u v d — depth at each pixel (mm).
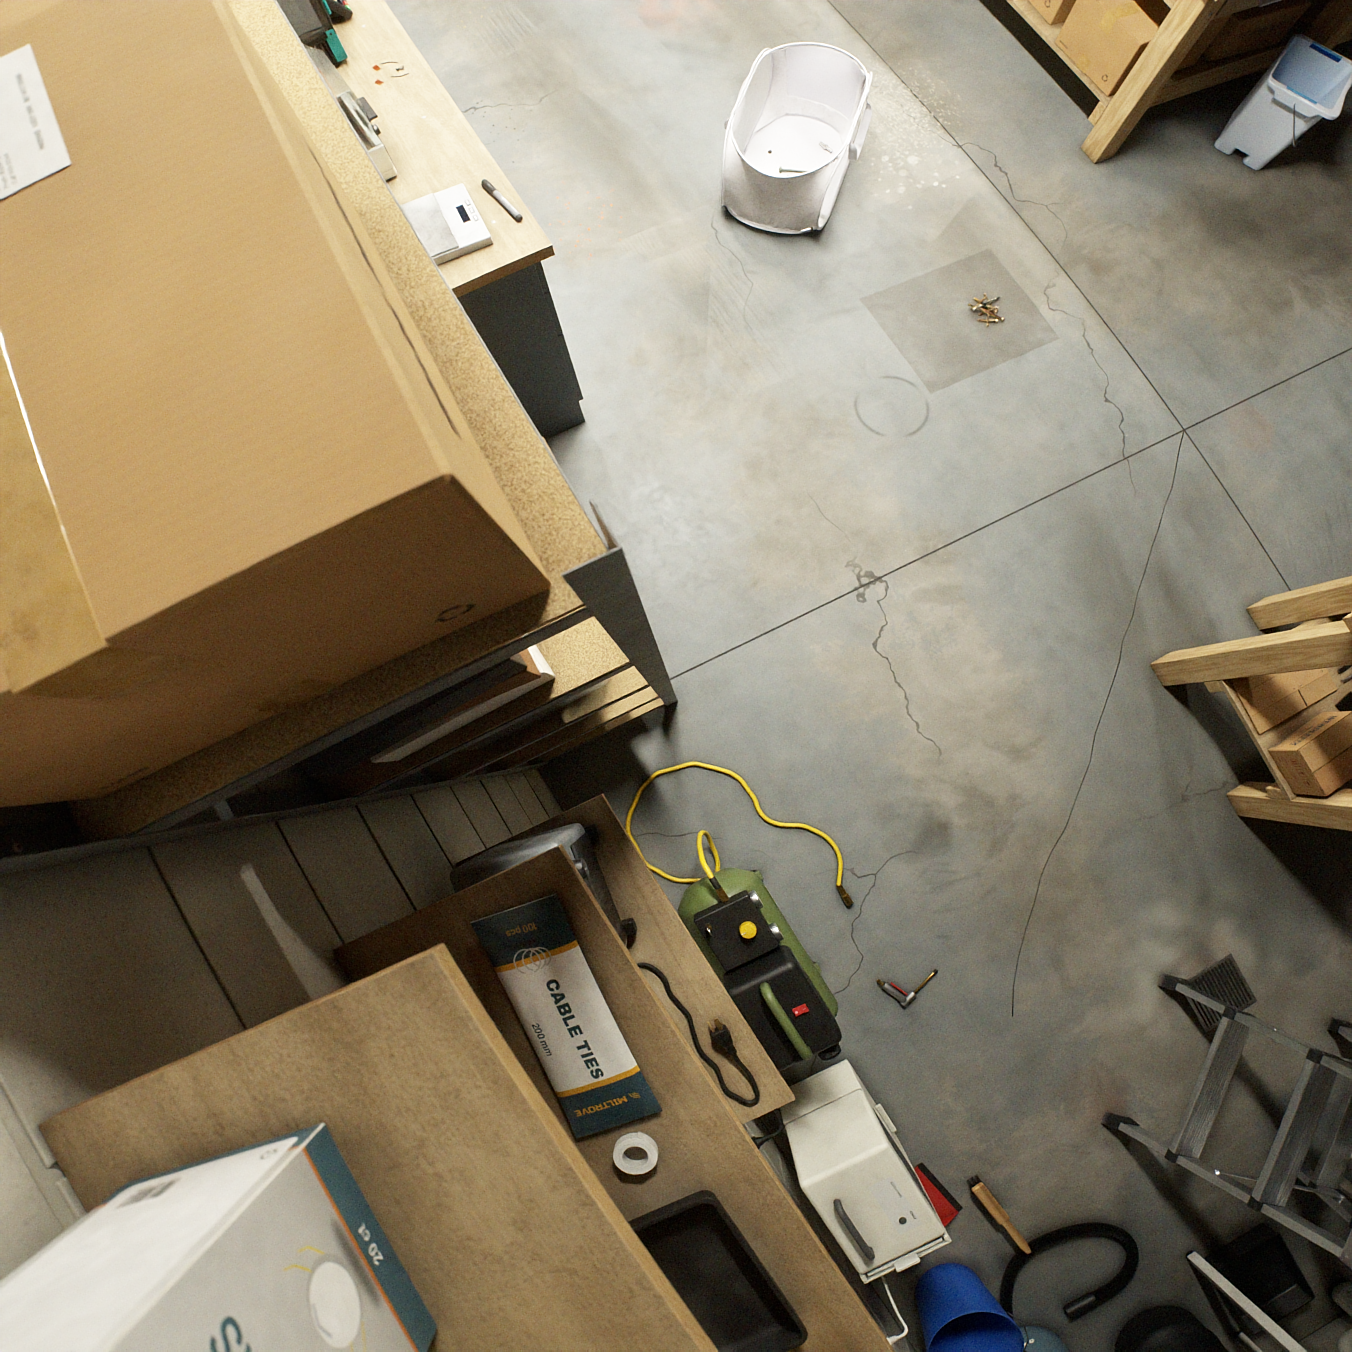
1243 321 2342
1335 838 2138
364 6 1493
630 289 2340
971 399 2298
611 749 2171
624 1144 675
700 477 2264
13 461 279
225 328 286
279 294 287
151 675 319
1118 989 2088
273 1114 343
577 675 881
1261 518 2258
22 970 388
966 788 2159
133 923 492
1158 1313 1929
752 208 2254
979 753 2171
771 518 2250
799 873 2131
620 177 2393
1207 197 2402
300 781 850
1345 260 2378
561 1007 685
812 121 2396
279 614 326
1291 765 1830
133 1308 209
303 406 281
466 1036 349
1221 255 2373
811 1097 1927
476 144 1442
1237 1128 2032
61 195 295
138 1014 449
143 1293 217
